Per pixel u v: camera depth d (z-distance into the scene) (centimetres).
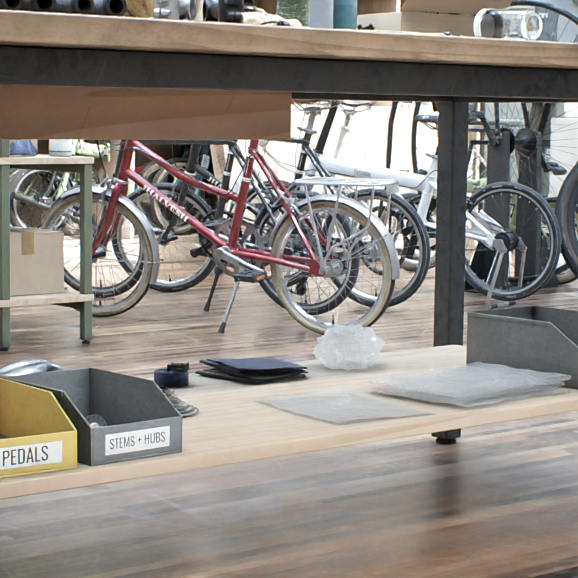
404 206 628.2
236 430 264.9
